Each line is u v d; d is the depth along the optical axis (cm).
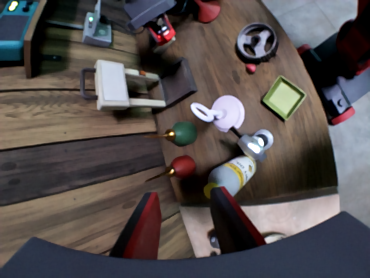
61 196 33.6
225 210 5.9
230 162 34.7
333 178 27.4
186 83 53.0
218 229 6.6
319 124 29.3
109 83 39.8
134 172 60.1
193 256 61.9
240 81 41.8
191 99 54.2
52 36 37.5
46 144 34.7
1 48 16.7
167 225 58.2
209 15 42.0
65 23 40.2
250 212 43.8
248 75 39.9
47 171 32.2
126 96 43.9
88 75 49.0
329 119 82.3
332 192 28.2
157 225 7.4
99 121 49.6
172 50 57.4
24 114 29.2
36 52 30.3
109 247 38.6
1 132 22.5
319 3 64.0
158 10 24.4
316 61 68.2
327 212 28.0
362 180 65.1
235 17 38.5
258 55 35.6
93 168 43.8
